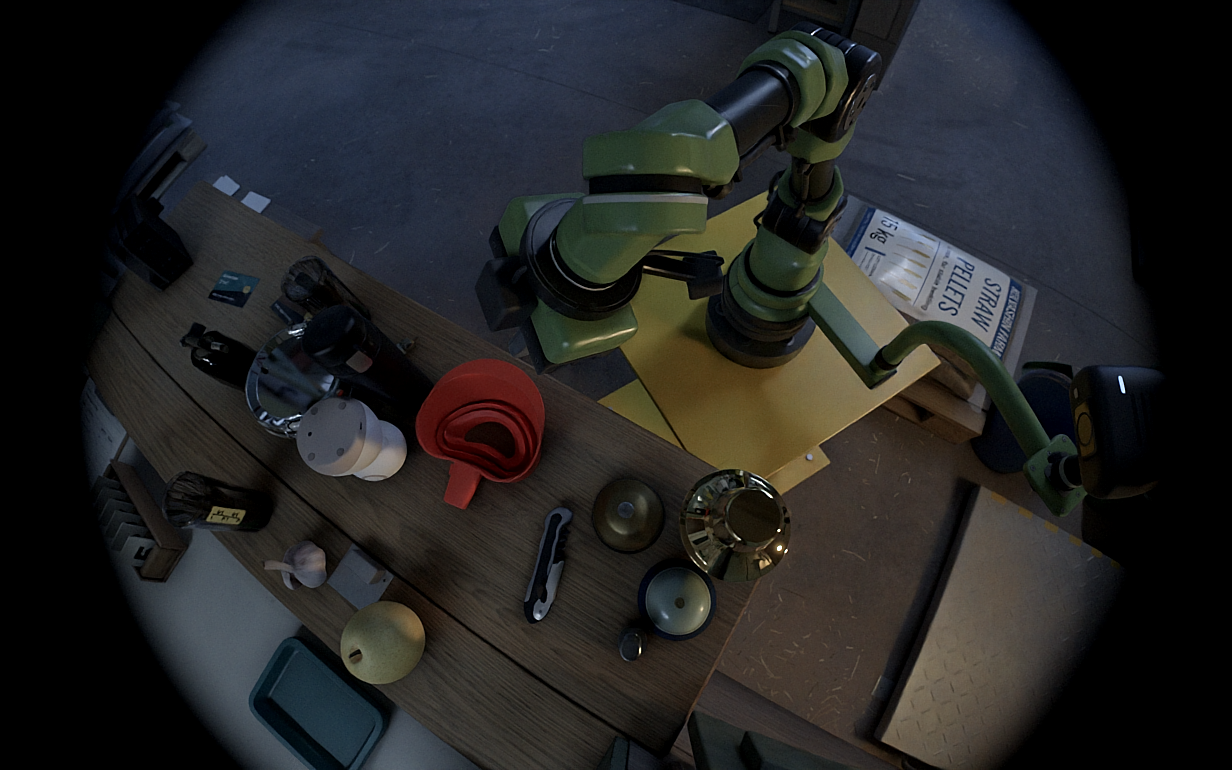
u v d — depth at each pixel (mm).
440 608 514
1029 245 1741
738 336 752
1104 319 1608
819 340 793
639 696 470
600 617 500
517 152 2035
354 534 544
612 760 393
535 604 496
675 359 795
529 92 2177
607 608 503
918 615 1310
